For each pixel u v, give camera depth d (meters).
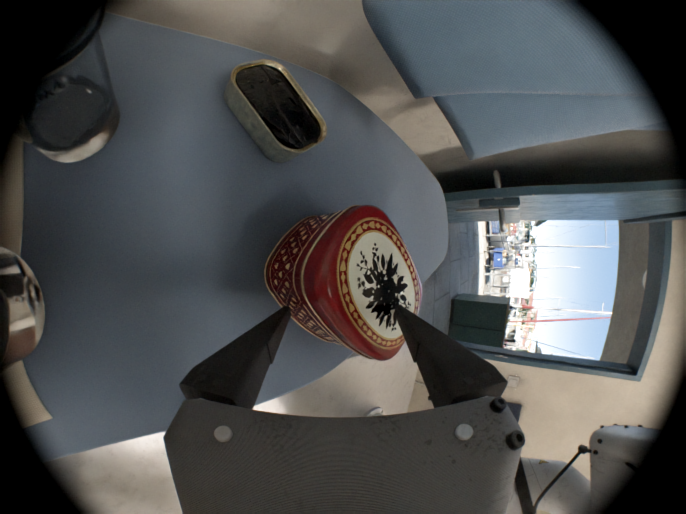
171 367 0.109
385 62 0.181
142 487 0.110
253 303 0.159
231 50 0.110
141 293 0.098
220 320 0.140
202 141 0.118
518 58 0.057
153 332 0.103
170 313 0.113
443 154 0.485
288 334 0.182
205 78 0.104
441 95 0.114
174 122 0.098
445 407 0.052
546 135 0.107
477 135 0.150
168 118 0.094
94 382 0.063
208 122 0.118
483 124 0.133
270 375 0.168
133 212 0.090
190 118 0.106
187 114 0.104
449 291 2.910
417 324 0.123
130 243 0.091
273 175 0.165
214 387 0.064
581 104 0.061
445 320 2.880
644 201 0.152
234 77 0.103
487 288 5.668
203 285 0.131
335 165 0.210
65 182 0.050
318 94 0.187
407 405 0.607
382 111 0.310
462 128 0.150
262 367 0.094
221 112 0.123
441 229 0.403
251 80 0.113
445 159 0.519
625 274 0.889
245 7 0.081
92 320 0.069
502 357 1.076
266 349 0.103
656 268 0.326
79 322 0.062
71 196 0.055
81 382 0.056
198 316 0.128
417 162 0.336
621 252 0.959
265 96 0.124
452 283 2.992
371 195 0.250
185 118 0.104
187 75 0.093
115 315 0.082
